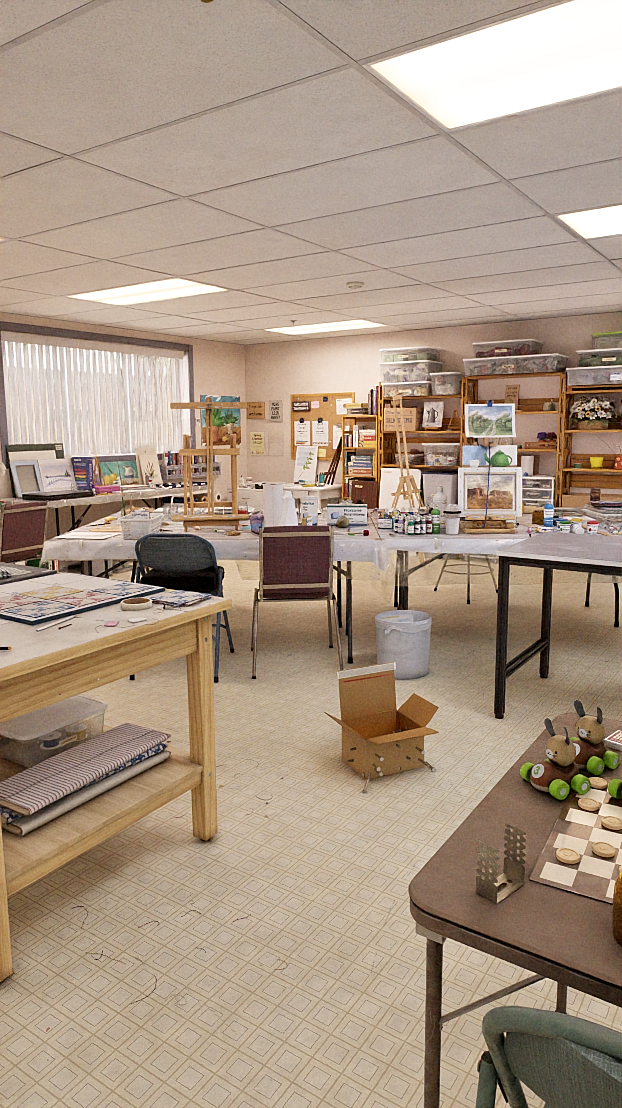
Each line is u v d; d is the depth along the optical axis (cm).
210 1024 166.7
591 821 114.2
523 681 388.0
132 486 717.0
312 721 337.8
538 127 249.9
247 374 902.2
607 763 131.1
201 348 837.1
